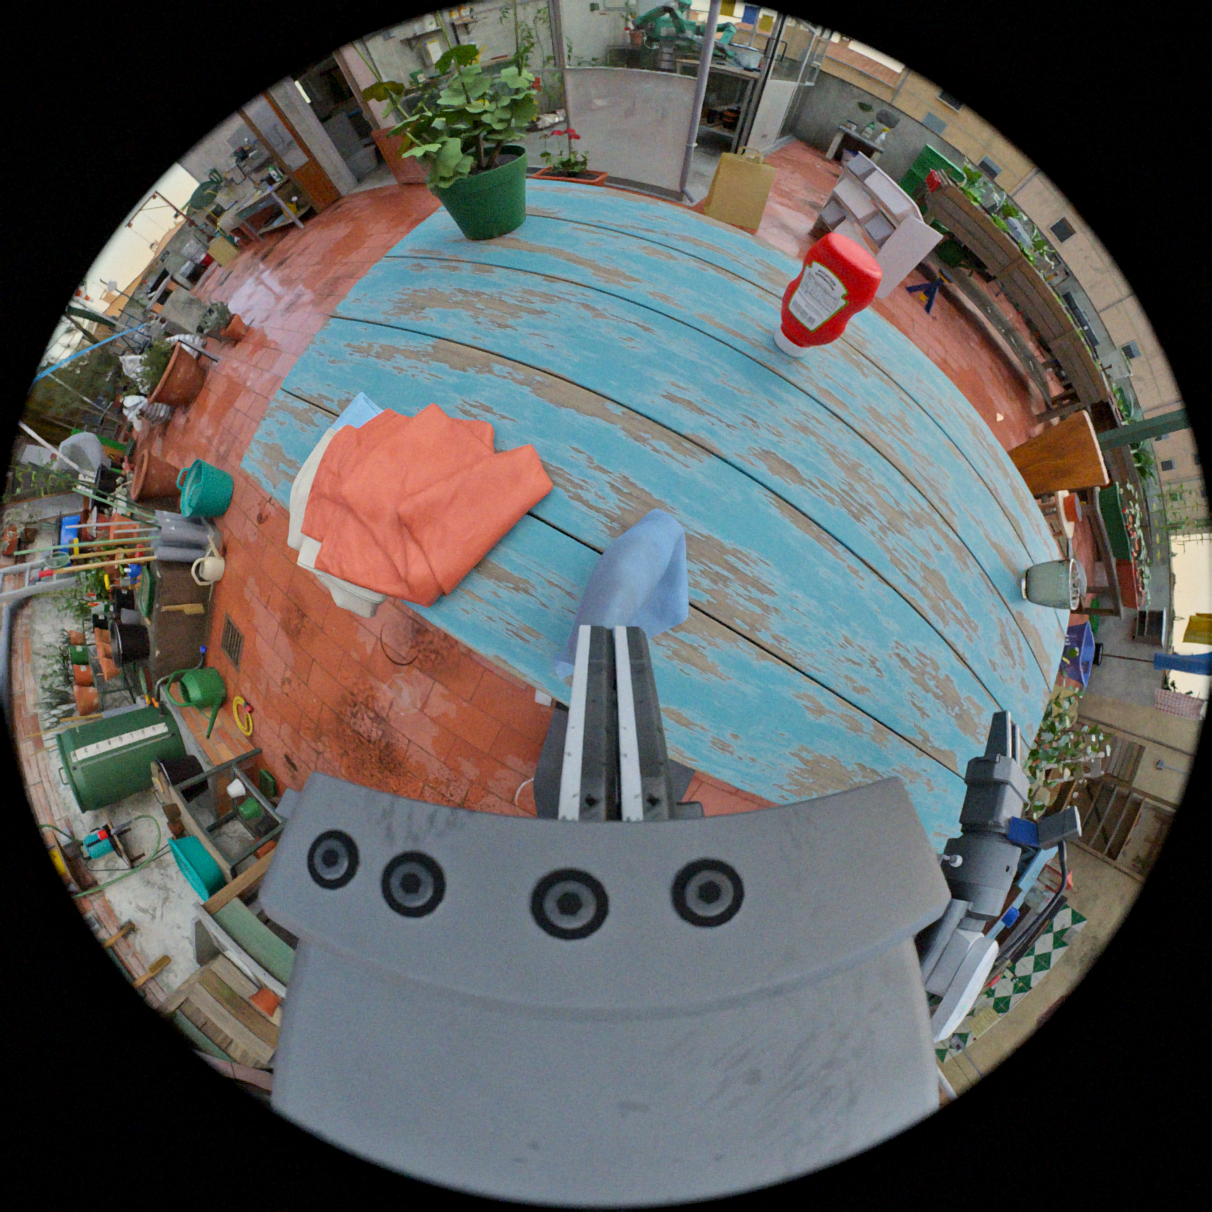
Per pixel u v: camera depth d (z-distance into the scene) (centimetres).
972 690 29.5
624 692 7.0
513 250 29.0
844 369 28.9
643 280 29.0
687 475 29.5
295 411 29.8
